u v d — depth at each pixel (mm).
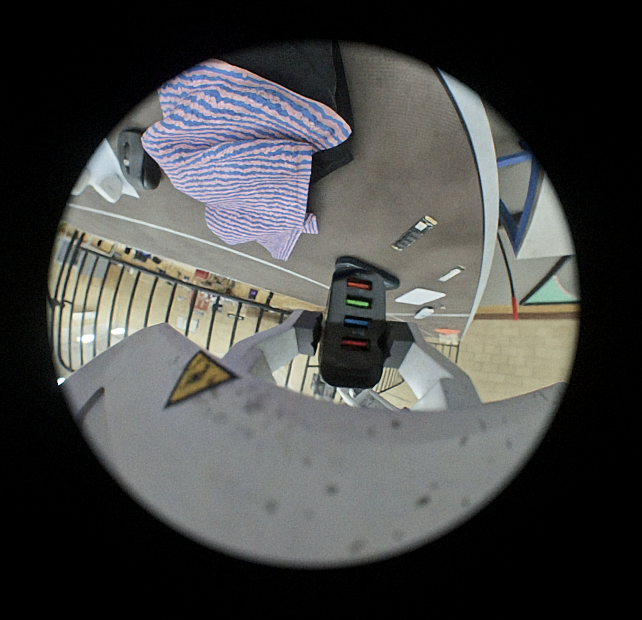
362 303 62
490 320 1649
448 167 52
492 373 1290
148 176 57
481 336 1781
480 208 64
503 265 594
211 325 694
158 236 267
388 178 94
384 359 53
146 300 6809
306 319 61
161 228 222
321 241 246
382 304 59
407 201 111
